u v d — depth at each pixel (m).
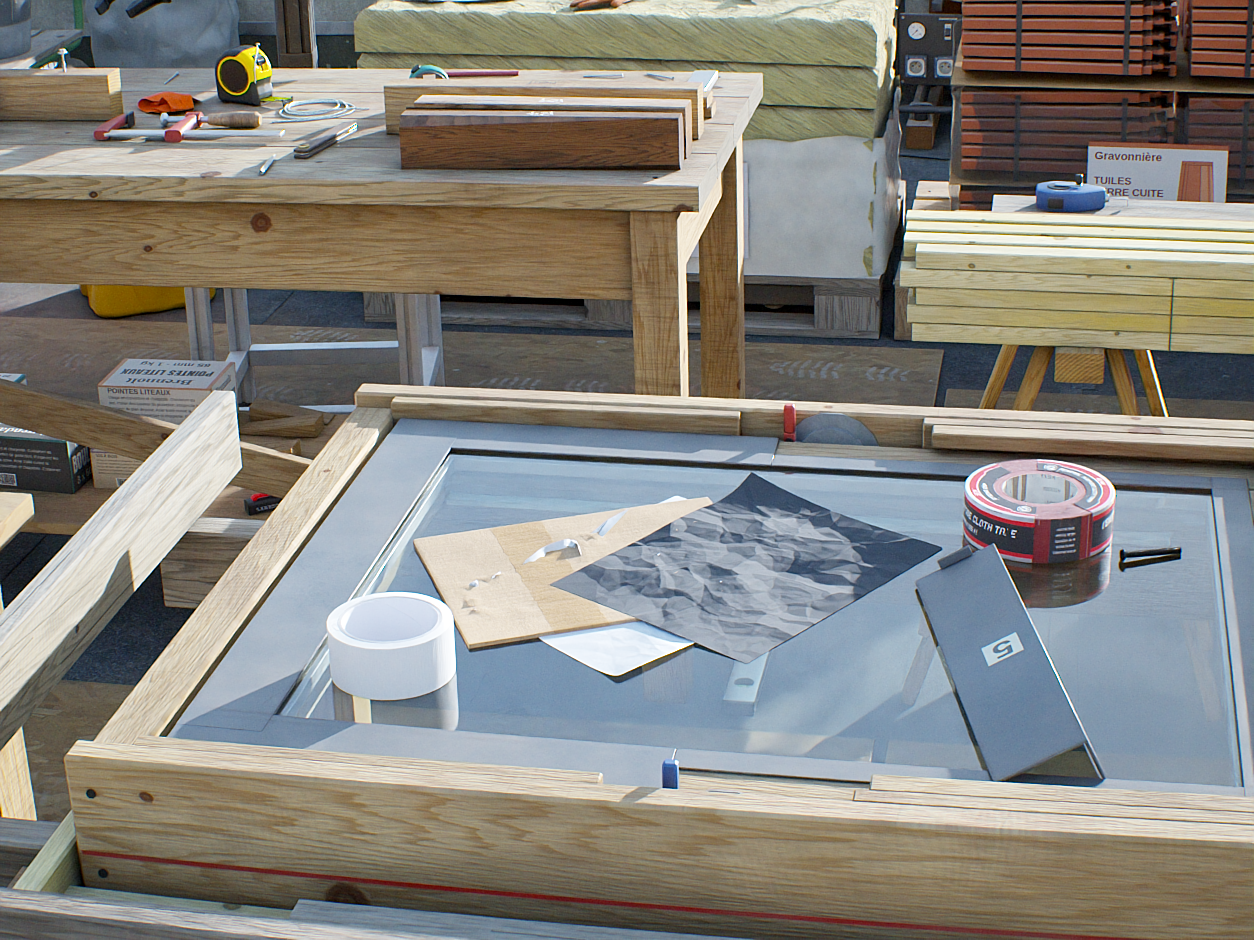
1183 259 3.227
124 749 1.694
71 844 1.728
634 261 3.389
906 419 2.254
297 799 1.657
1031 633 1.793
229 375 4.234
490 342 5.228
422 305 4.774
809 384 4.910
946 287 3.309
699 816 1.592
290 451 4.041
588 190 3.348
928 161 6.542
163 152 3.610
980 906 1.574
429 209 3.448
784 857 1.591
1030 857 1.551
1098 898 1.553
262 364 4.839
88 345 5.316
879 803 1.588
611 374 5.009
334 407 4.500
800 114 5.040
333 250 3.506
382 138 3.630
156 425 3.633
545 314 5.354
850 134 5.028
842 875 1.587
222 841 1.685
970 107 4.960
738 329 4.049
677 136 3.363
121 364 4.270
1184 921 1.546
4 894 1.585
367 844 1.659
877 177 5.067
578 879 1.633
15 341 5.364
